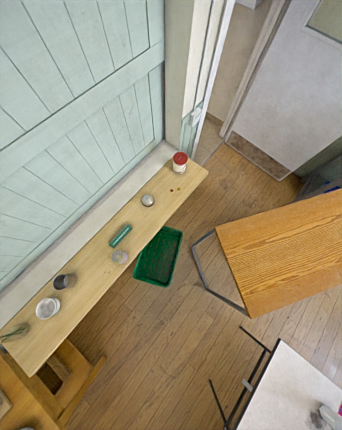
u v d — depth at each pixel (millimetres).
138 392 1464
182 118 950
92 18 454
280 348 980
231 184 2151
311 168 2044
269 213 985
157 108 946
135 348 1564
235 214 2023
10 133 470
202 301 1710
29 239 808
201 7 562
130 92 734
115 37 528
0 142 465
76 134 656
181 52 667
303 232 955
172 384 1490
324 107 1356
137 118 874
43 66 436
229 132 2179
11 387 882
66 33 431
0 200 585
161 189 1102
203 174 1149
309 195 1700
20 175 585
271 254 909
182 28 601
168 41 667
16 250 787
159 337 1598
